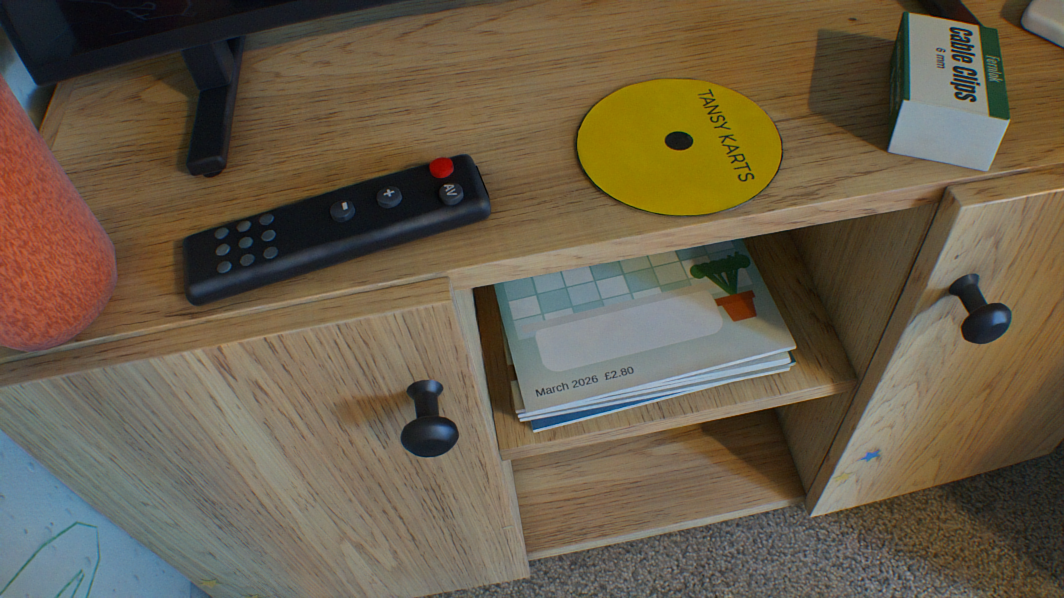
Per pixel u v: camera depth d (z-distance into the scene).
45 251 0.369
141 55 0.473
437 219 0.419
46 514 0.508
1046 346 0.569
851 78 0.480
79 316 0.402
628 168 0.445
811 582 0.780
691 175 0.438
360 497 0.565
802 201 0.422
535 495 0.795
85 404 0.424
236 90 0.517
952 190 0.421
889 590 0.764
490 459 0.549
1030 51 0.488
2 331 0.384
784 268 0.666
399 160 0.469
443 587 0.745
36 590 0.474
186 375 0.418
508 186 0.447
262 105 0.516
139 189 0.479
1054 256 0.469
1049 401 0.658
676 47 0.512
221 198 0.465
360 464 0.526
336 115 0.501
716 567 0.800
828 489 0.714
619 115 0.473
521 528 0.755
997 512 0.798
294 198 0.458
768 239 0.687
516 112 0.486
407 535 0.632
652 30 0.526
